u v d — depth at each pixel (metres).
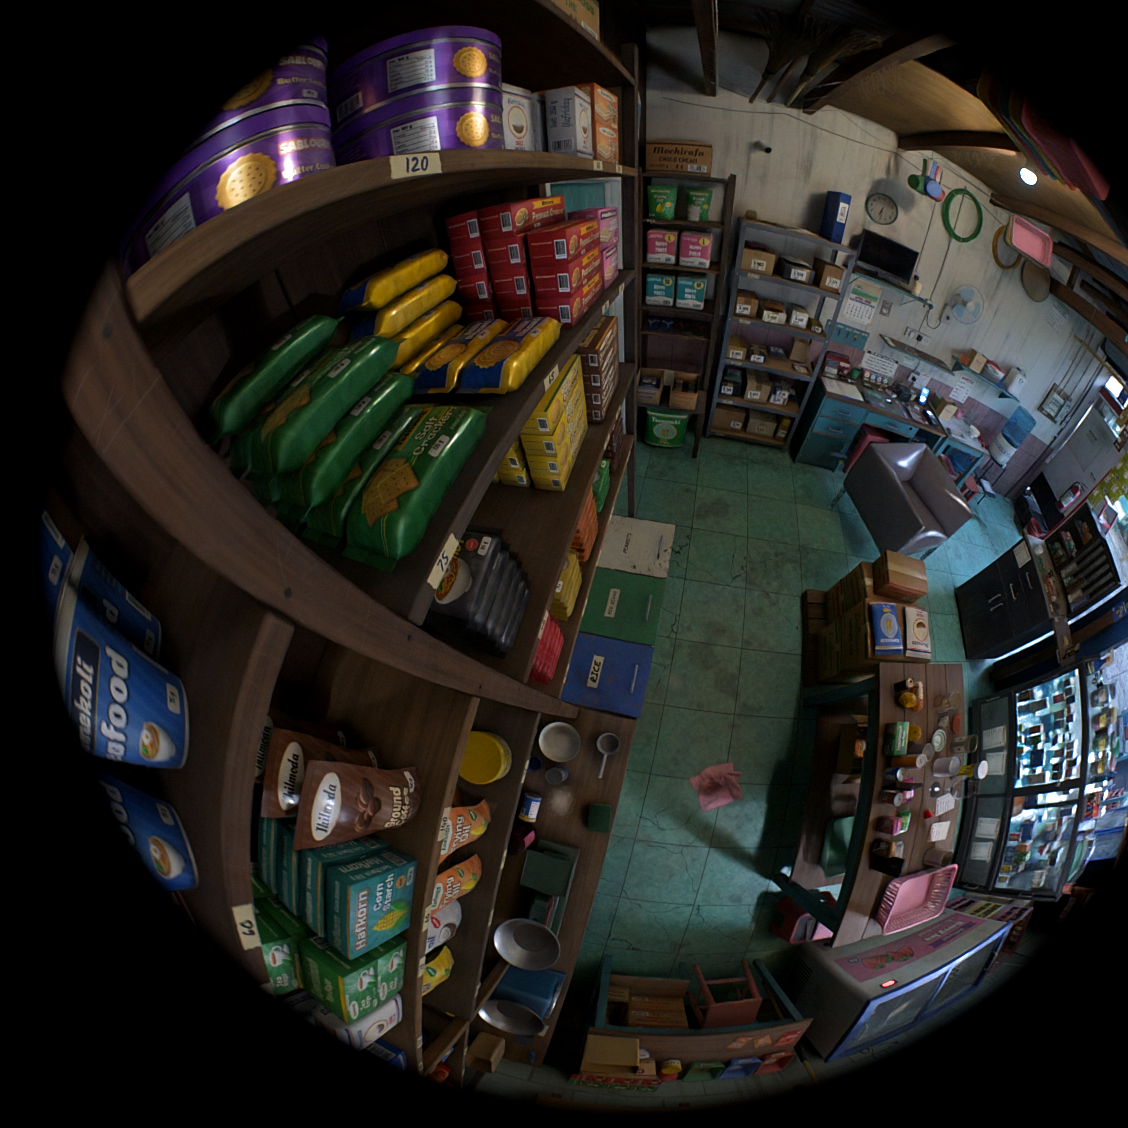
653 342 2.588
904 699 0.924
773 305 1.832
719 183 1.378
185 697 0.056
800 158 1.054
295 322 0.217
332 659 0.338
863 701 1.479
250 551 0.091
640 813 1.370
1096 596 0.668
